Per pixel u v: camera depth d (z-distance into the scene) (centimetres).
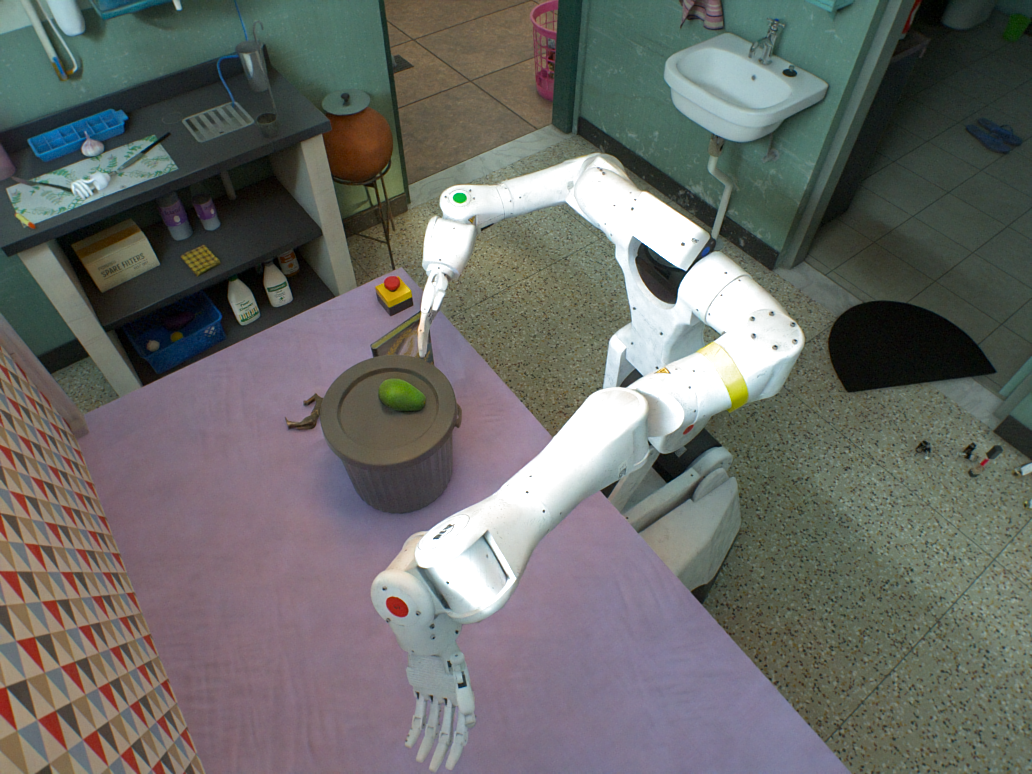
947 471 230.7
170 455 151.1
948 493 225.5
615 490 160.2
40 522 101.3
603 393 95.8
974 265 292.9
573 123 349.8
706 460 179.6
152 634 127.1
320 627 128.1
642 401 93.1
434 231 143.5
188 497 144.7
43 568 92.7
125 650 107.8
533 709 119.4
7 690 66.0
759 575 208.5
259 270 279.2
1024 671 190.4
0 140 196.6
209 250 232.4
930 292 282.7
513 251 297.7
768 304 103.5
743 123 220.0
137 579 133.6
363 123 242.6
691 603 131.0
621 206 118.4
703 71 248.6
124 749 86.0
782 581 207.3
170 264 230.4
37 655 76.6
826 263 293.2
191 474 148.2
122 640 109.0
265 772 113.2
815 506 222.8
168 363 251.2
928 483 227.9
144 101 214.4
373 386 134.2
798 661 192.8
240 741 116.0
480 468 149.3
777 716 118.6
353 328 174.2
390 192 302.6
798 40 231.8
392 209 307.9
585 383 253.7
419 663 84.3
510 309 276.6
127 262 221.7
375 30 249.4
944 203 319.0
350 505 143.7
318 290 274.8
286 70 238.8
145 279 226.0
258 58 212.4
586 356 261.6
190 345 256.6
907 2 207.2
